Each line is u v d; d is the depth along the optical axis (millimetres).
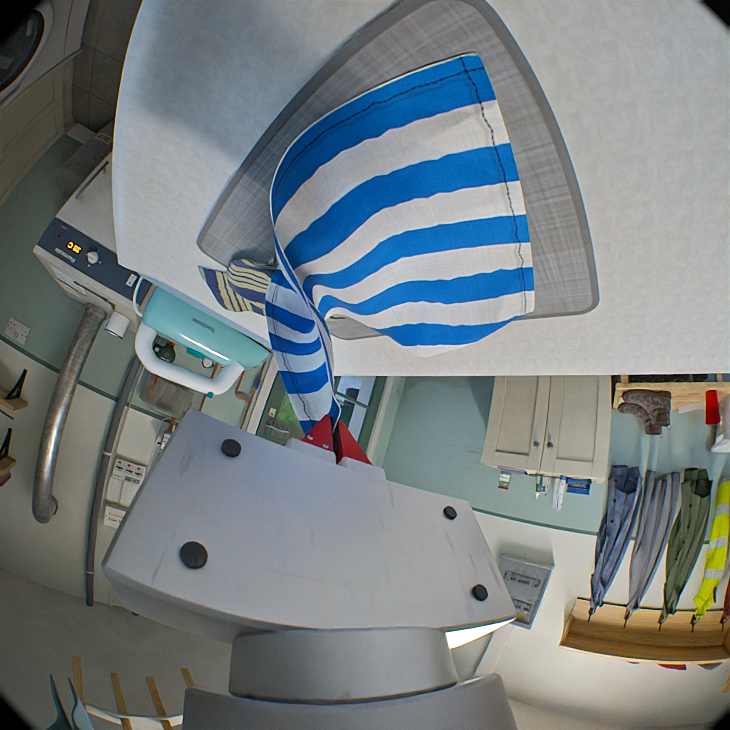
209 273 276
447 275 177
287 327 229
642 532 858
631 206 87
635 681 434
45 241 429
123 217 185
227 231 199
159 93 77
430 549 81
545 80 57
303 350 212
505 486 1512
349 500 84
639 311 145
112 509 924
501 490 1625
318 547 64
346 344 384
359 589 58
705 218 62
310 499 77
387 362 388
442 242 159
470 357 298
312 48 67
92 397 943
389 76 74
